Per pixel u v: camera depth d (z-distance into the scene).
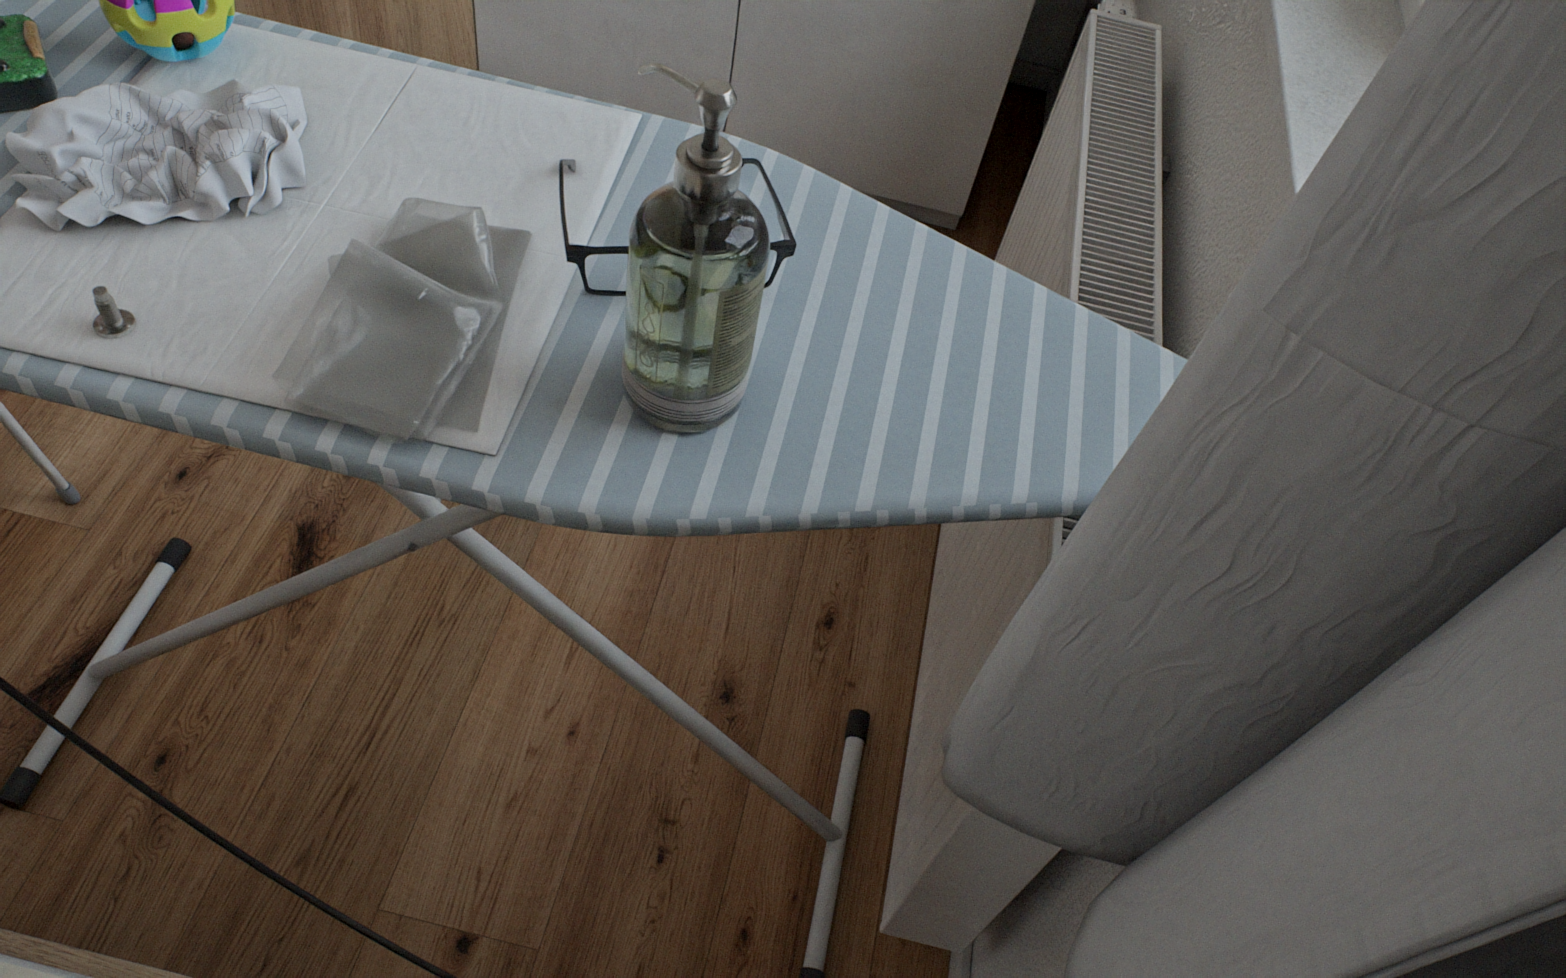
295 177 0.751
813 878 1.416
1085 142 1.253
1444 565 0.372
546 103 0.851
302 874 1.335
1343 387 0.342
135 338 0.663
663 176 0.822
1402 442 0.342
